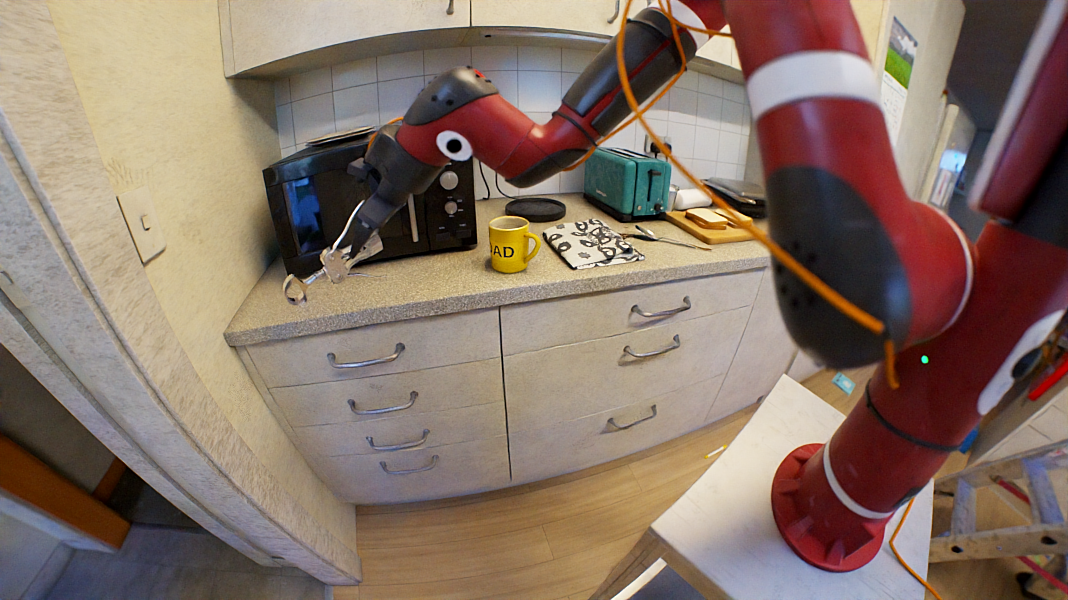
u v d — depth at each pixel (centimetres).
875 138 11.8
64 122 15.4
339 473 88.8
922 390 17.5
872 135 11.8
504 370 82.3
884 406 21.5
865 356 15.0
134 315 28.4
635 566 40.8
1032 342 9.4
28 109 11.6
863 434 23.2
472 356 77.7
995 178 8.1
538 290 70.8
